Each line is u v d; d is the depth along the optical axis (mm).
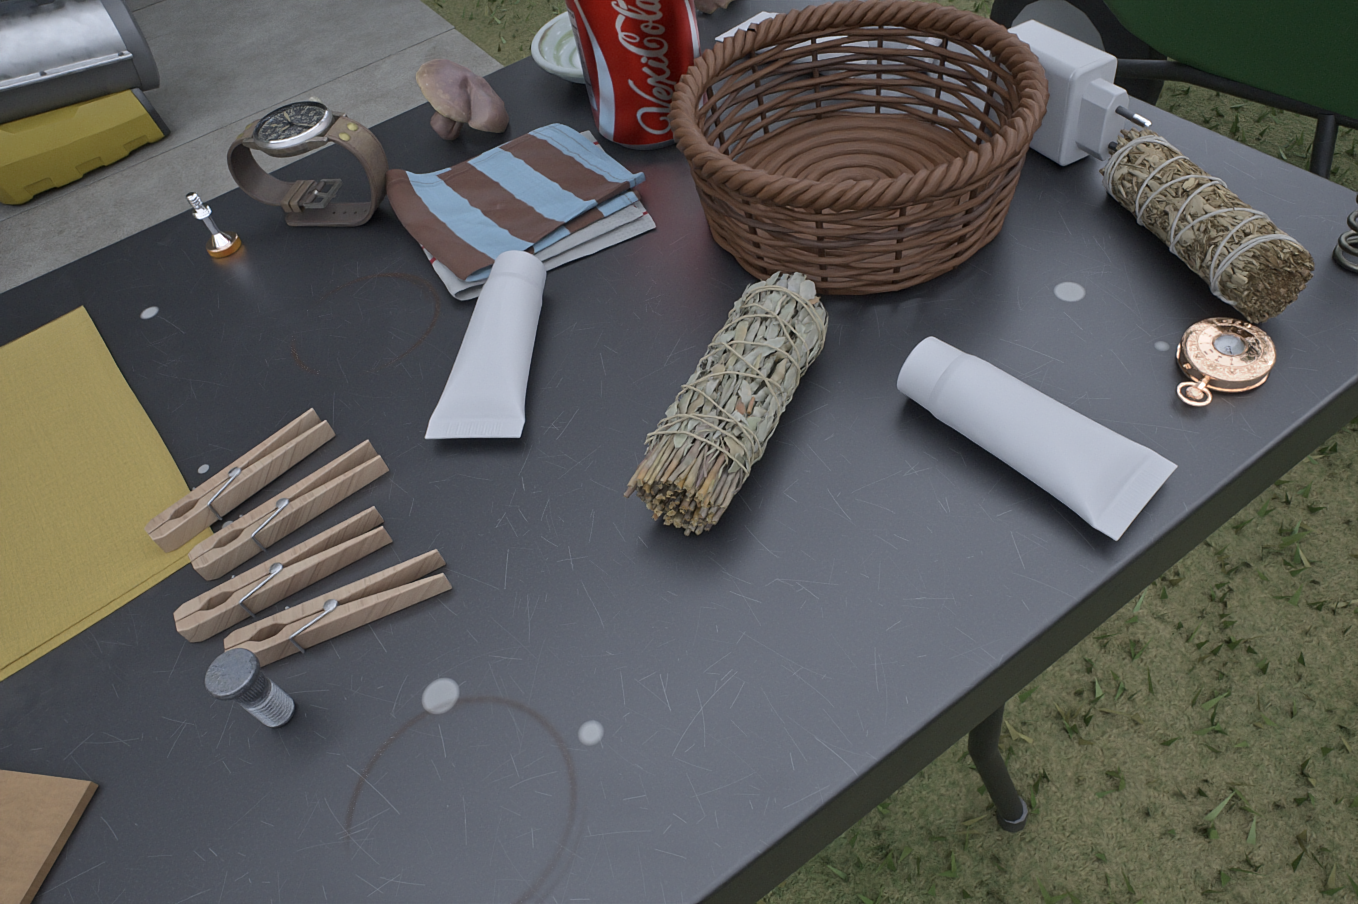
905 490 342
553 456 376
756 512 345
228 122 2142
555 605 330
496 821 283
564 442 381
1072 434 325
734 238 417
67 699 333
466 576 344
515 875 272
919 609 310
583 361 410
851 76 481
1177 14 1100
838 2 457
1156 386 357
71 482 403
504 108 544
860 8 453
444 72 518
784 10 600
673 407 343
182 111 2213
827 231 377
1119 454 323
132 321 478
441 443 390
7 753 322
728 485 327
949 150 460
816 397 378
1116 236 416
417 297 457
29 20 1866
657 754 290
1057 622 302
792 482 351
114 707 328
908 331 395
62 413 434
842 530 334
